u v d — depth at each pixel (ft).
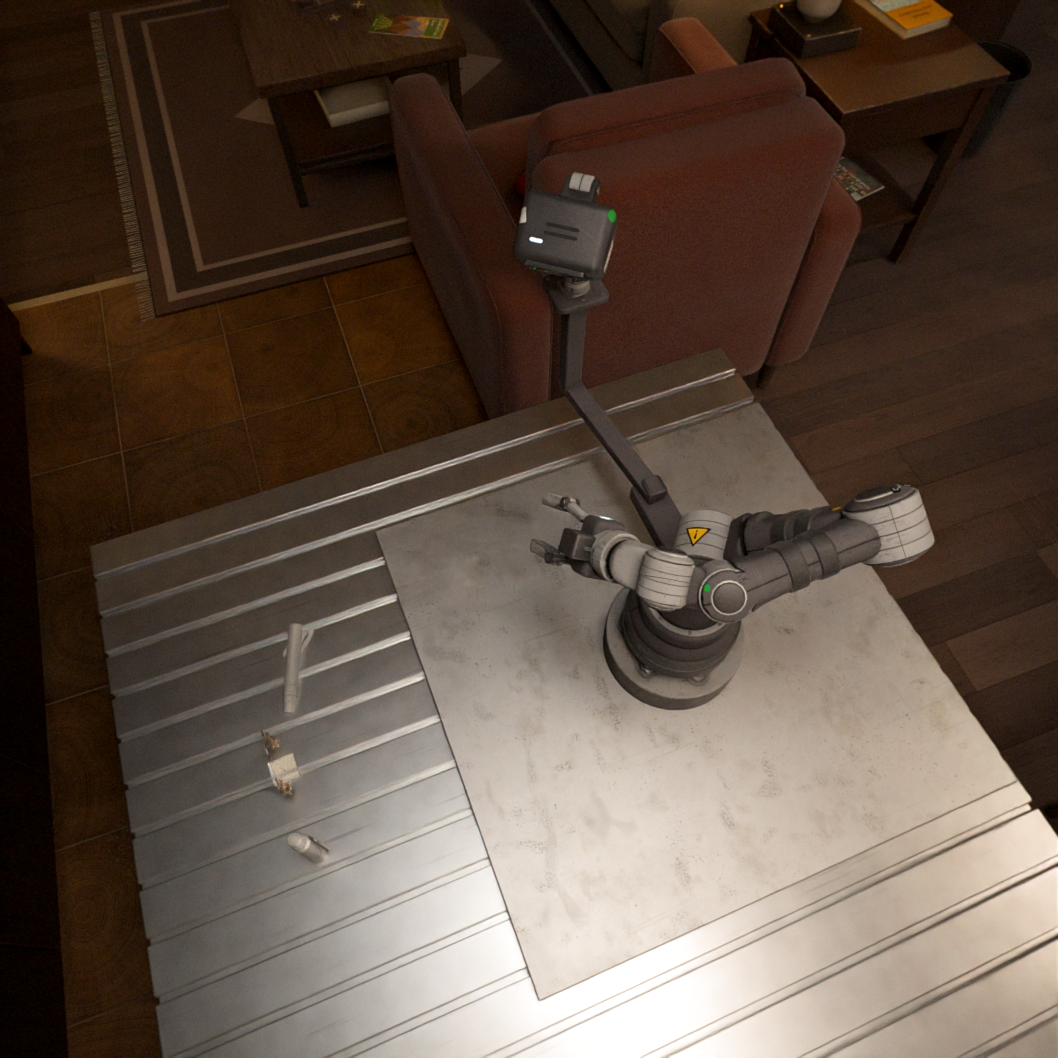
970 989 2.783
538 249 2.566
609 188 4.584
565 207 2.527
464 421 7.027
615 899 2.880
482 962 2.830
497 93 9.393
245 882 2.963
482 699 3.249
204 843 3.031
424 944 2.859
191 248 8.105
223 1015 2.754
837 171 7.800
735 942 2.893
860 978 2.801
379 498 3.795
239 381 7.263
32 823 4.801
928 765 3.111
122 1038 4.758
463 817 3.112
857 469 6.759
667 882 2.907
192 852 3.016
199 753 3.200
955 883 2.952
